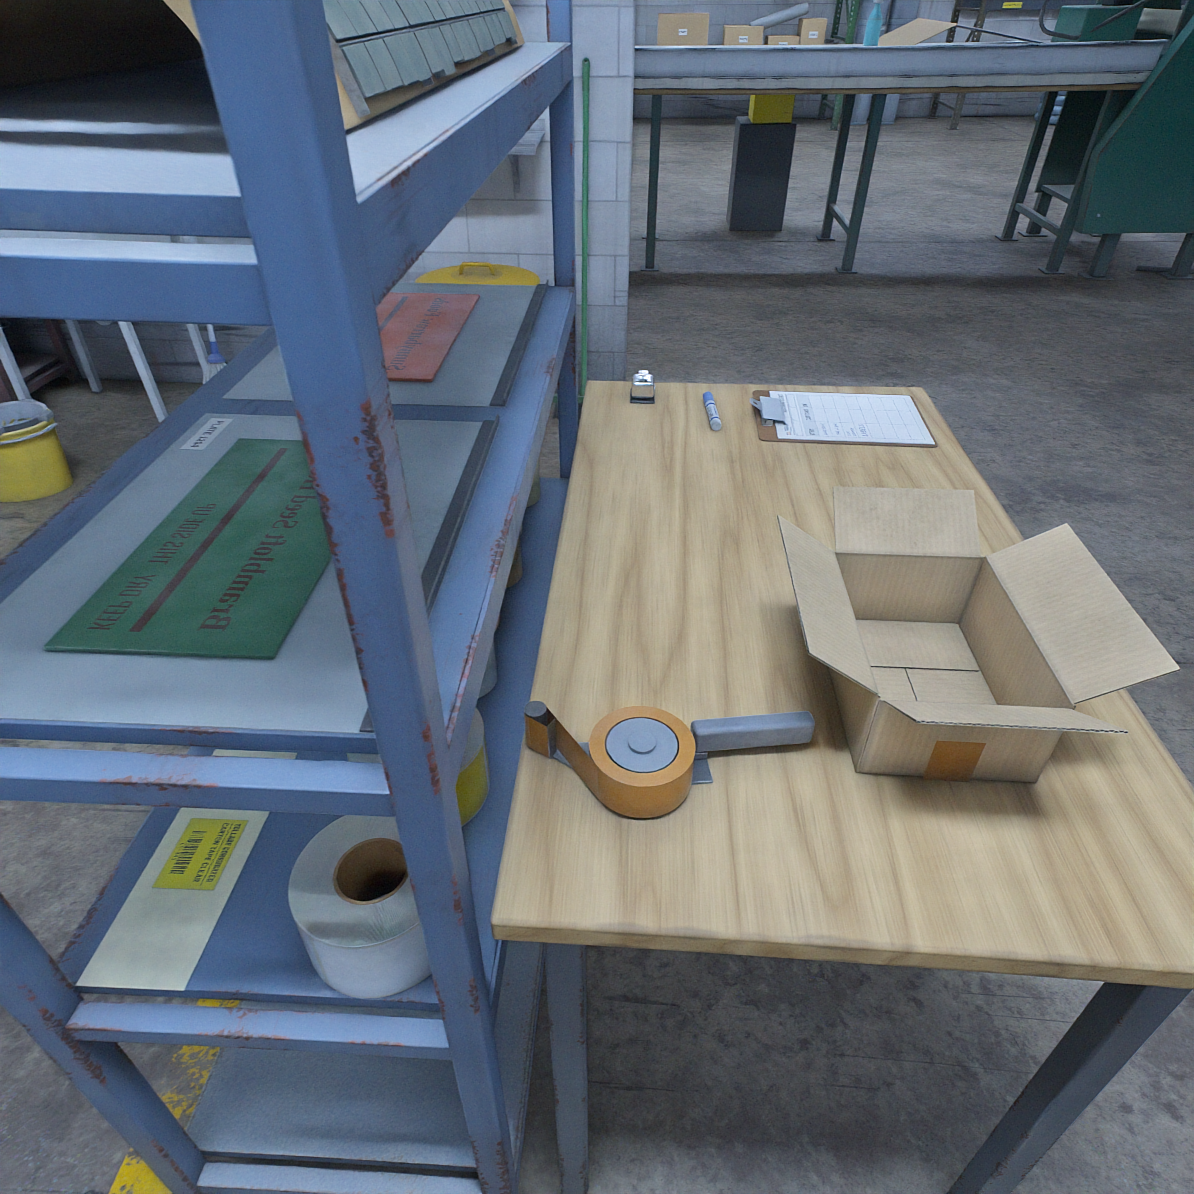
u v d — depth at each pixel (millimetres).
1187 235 4931
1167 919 716
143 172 427
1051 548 915
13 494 2901
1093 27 4651
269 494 901
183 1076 1393
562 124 1385
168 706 643
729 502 1288
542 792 824
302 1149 1185
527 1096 1267
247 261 369
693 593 1094
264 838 1041
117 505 891
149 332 3658
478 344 1292
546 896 730
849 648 807
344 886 907
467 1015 797
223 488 911
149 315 387
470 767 1012
